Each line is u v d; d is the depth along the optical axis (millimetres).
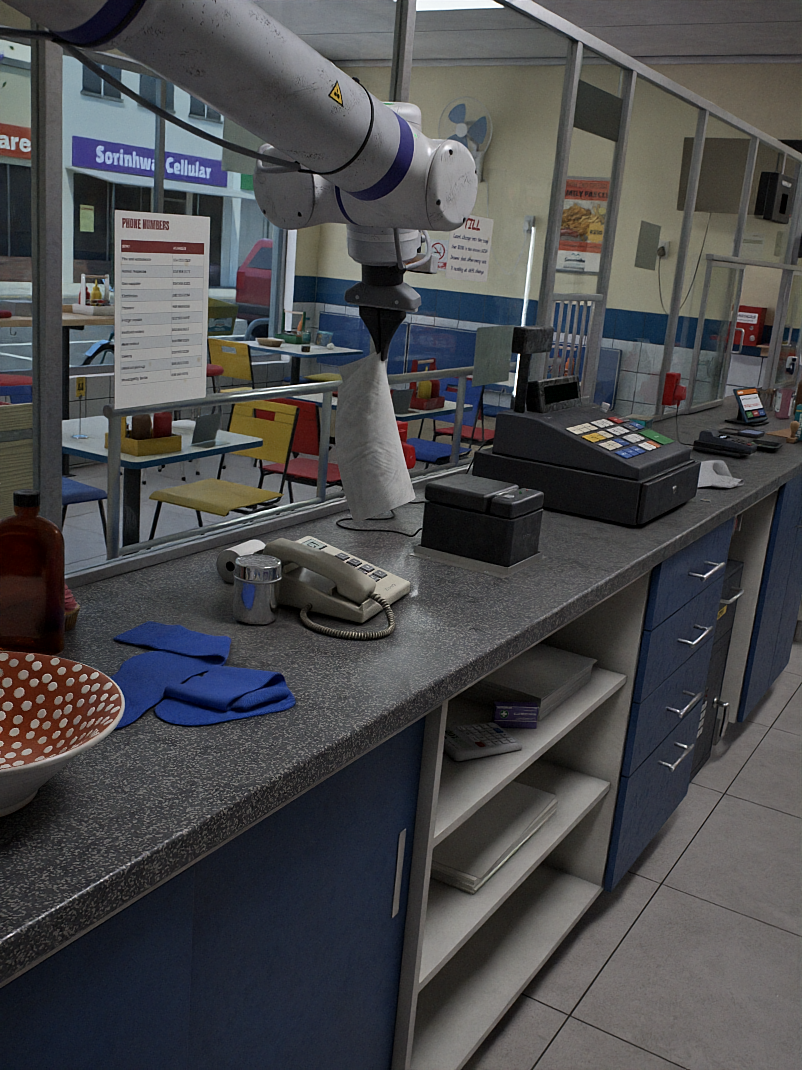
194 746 1180
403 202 1184
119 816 1028
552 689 2092
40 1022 942
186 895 1090
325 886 1380
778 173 4669
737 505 2722
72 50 894
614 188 3204
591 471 2364
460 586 1826
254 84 958
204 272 1767
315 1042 1447
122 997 1034
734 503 2694
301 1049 1417
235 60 930
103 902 932
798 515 3566
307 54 1000
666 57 6761
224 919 1195
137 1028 1065
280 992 1337
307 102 1008
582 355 7396
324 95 1020
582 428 2445
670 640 2457
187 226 1712
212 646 1438
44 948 880
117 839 990
